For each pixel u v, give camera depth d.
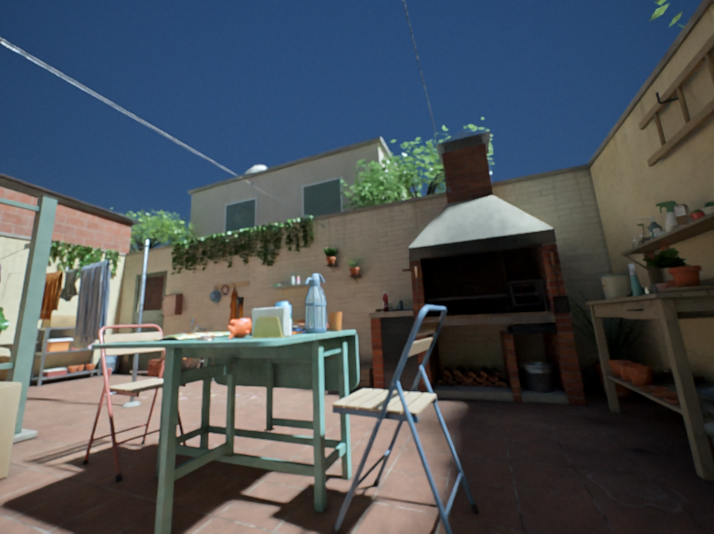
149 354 5.754
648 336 2.682
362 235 4.438
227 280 5.295
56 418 2.910
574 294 3.331
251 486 1.512
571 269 3.380
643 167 2.444
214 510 1.328
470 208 3.409
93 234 6.143
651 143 2.304
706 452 1.398
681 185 2.043
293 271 4.798
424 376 1.404
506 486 1.409
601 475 1.465
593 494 1.316
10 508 1.416
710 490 1.307
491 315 2.940
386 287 4.168
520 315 2.846
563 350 2.673
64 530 1.239
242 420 2.581
